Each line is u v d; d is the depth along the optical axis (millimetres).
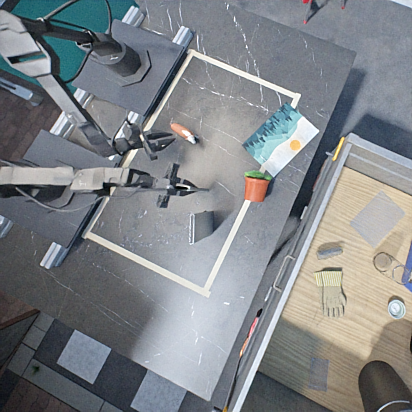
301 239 822
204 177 798
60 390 1420
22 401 1410
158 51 837
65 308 724
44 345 1466
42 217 731
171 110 844
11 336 1373
